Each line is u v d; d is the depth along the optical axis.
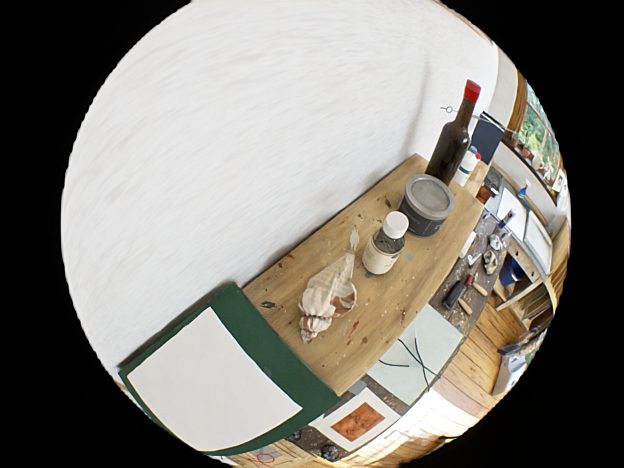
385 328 0.279
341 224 0.370
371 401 0.755
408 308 0.293
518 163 1.370
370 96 0.237
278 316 0.290
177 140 0.124
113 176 0.098
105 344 0.139
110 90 0.055
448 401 1.266
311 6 0.106
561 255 0.819
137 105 0.084
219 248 0.228
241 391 0.191
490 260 1.068
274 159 0.205
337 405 0.752
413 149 0.467
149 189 0.128
